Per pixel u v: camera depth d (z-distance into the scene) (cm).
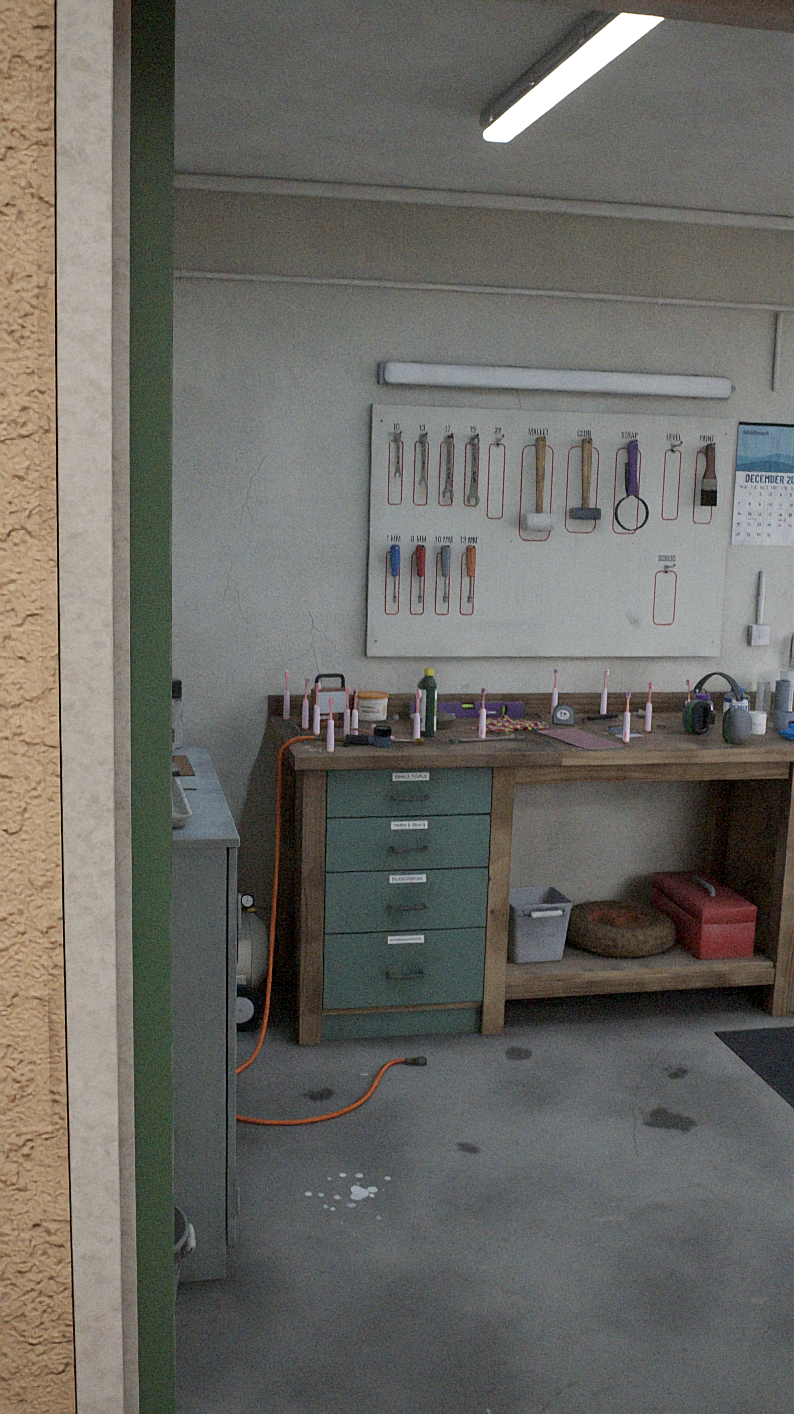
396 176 410.3
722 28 263.8
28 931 79.5
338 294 430.0
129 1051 97.5
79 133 72.4
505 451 446.3
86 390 74.8
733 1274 293.2
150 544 99.2
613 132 348.9
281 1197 320.9
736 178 397.3
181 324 422.0
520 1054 404.8
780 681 460.3
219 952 274.3
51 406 74.6
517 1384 255.5
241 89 318.3
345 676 452.2
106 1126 82.6
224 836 271.1
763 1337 271.1
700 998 451.9
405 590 447.7
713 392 453.3
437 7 257.5
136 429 97.5
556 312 445.0
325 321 430.7
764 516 471.6
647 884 487.9
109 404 75.2
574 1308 280.0
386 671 454.7
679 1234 308.8
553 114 333.3
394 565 440.4
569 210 436.0
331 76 305.9
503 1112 367.4
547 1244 303.8
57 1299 83.9
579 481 453.1
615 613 463.8
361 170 403.2
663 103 319.7
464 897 408.9
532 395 448.2
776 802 445.1
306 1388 252.8
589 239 442.9
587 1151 346.9
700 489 462.1
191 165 401.5
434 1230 308.5
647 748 411.2
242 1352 262.9
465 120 341.7
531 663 464.4
